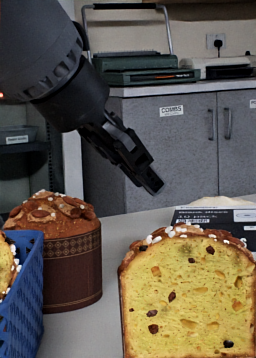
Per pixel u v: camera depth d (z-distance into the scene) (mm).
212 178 3243
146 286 763
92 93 792
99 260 980
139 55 3280
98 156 3226
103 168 3197
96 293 975
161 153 3106
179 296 767
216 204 1347
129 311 766
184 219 1150
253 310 774
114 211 3153
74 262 938
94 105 794
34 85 759
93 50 3557
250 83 3245
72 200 962
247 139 3306
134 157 806
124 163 835
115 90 3015
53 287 933
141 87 3025
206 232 772
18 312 695
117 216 1468
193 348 777
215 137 3224
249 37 3973
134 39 3652
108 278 1075
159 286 764
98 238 972
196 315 774
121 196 3083
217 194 3266
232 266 765
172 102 3101
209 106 3190
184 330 773
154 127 3075
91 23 3535
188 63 3411
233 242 762
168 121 3103
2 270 803
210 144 3216
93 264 963
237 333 777
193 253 760
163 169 3120
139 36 3663
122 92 2966
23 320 725
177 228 758
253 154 3332
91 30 3539
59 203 955
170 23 3736
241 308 772
